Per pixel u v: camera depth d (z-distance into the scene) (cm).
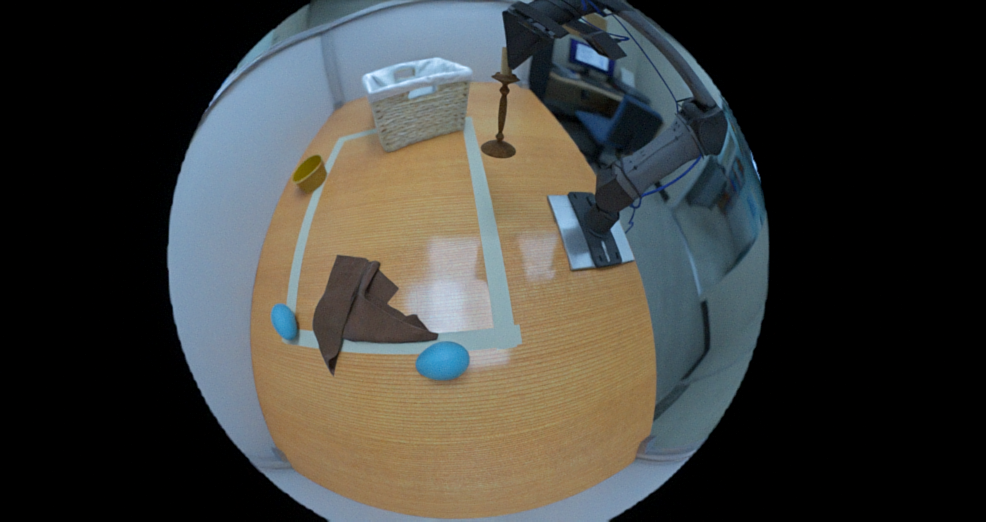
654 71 75.6
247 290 32.1
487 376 31.1
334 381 28.9
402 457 23.2
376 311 33.4
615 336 33.3
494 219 43.9
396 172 50.0
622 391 28.0
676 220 145.7
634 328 33.7
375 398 28.4
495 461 23.5
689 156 14.9
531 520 9.2
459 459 23.8
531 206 45.7
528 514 12.4
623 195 29.5
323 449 20.5
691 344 90.4
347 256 39.3
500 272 39.0
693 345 89.4
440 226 43.0
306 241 41.2
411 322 33.9
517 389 30.0
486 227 43.0
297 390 26.4
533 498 17.2
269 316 32.6
